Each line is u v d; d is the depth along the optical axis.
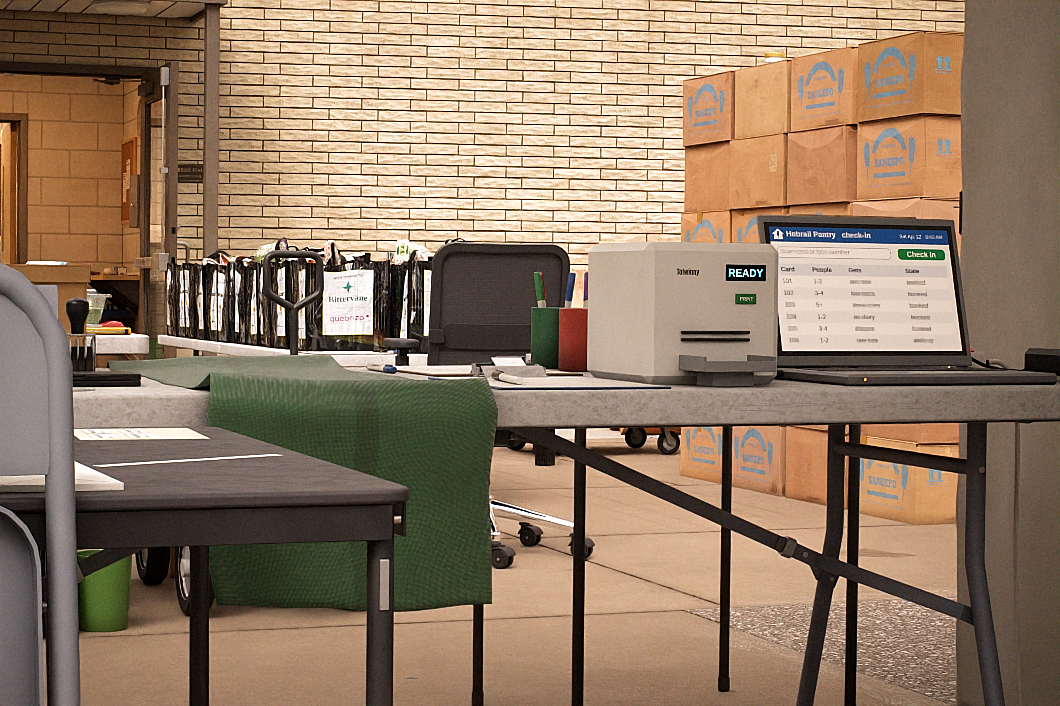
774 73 8.984
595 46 13.528
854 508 4.059
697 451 9.746
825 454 8.589
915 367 3.095
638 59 13.582
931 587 6.248
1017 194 3.791
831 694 4.576
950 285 3.185
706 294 2.851
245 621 5.490
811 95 8.678
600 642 5.226
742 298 2.865
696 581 6.335
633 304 2.861
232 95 13.136
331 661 4.920
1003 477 3.833
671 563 6.746
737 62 13.700
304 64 13.210
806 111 8.719
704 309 2.851
